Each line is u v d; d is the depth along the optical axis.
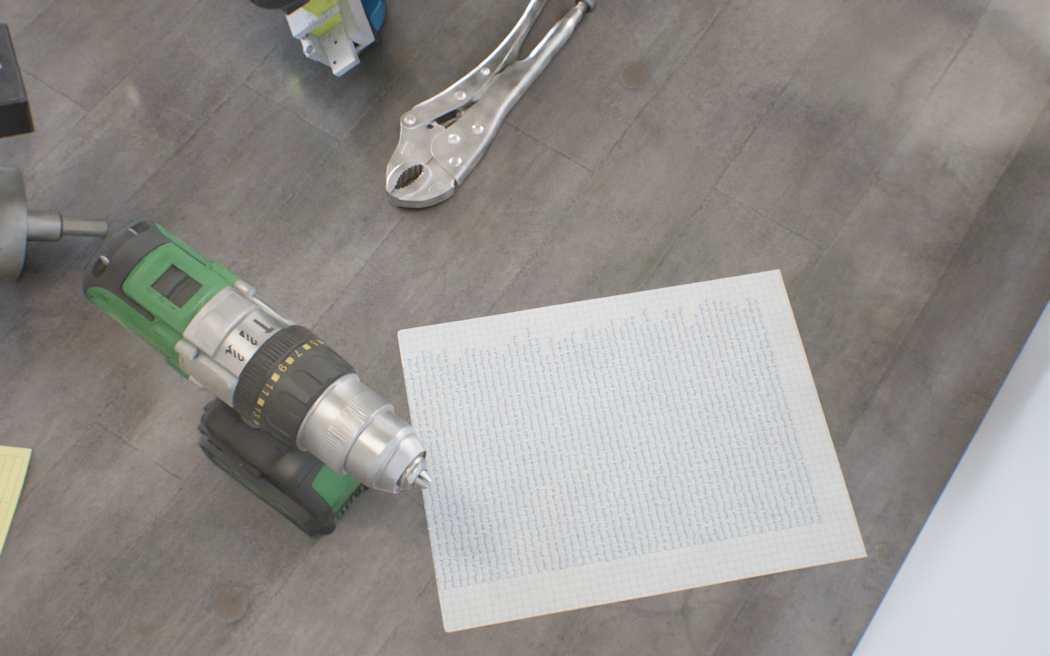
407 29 1.009
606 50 1.001
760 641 0.805
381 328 0.897
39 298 0.905
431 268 0.918
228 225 0.932
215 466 0.853
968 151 0.963
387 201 0.941
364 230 0.931
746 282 0.914
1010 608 0.480
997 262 0.923
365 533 0.834
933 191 0.948
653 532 0.834
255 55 0.997
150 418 0.867
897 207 0.942
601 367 0.885
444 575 0.821
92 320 0.898
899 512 0.842
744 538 0.833
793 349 0.891
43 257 0.920
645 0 1.023
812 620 0.811
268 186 0.946
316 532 0.821
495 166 0.955
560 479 0.850
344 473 0.650
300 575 0.821
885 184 0.950
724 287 0.912
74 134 0.965
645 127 0.971
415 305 0.905
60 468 0.851
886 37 1.008
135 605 0.812
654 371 0.884
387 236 0.929
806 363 0.887
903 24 1.014
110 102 0.978
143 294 0.656
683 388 0.878
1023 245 0.929
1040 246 0.928
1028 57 1.001
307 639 0.804
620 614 0.812
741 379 0.881
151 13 1.014
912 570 0.771
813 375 0.884
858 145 0.965
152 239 0.674
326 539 0.832
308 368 0.641
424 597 0.816
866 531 0.836
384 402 0.650
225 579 0.820
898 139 0.967
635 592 0.817
